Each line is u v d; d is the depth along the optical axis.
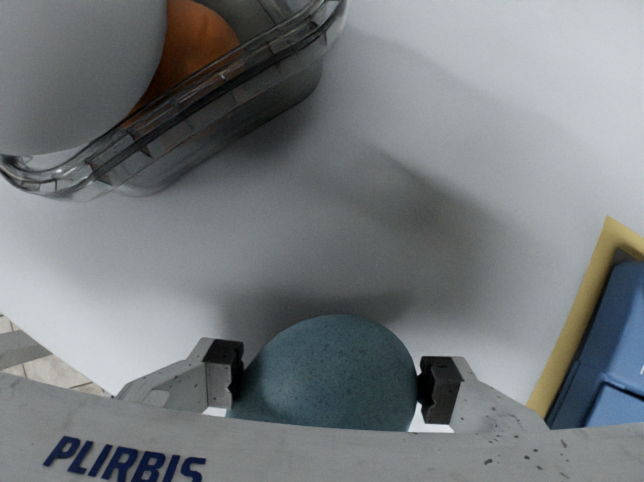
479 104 0.160
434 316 0.154
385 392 0.101
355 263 0.157
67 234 0.162
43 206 0.163
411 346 0.154
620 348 0.127
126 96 0.082
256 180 0.160
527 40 0.161
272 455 0.063
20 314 0.160
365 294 0.156
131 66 0.077
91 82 0.069
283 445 0.065
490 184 0.157
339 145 0.160
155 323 0.158
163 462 0.057
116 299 0.159
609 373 0.127
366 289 0.156
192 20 0.114
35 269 0.161
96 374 0.157
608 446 0.063
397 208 0.158
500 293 0.154
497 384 0.151
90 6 0.061
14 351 0.377
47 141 0.071
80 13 0.060
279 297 0.157
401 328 0.154
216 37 0.120
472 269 0.155
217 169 0.161
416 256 0.156
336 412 0.096
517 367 0.151
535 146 0.158
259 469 0.059
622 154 0.156
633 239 0.153
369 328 0.116
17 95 0.059
